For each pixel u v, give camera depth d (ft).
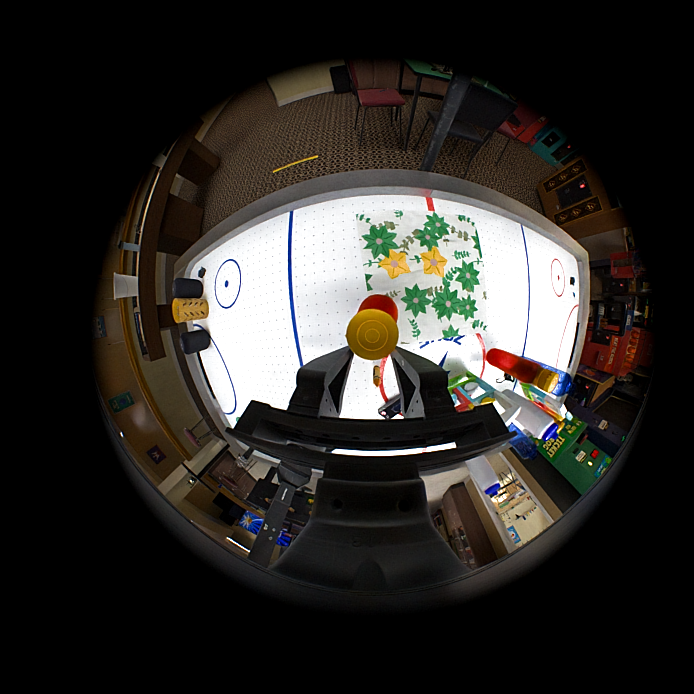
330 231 0.831
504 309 0.932
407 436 0.172
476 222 0.768
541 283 0.840
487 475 0.782
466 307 0.941
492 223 0.752
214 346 1.055
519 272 0.841
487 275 0.875
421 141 1.921
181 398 3.885
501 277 0.869
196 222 2.098
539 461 2.171
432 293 0.926
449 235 0.815
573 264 0.701
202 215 2.218
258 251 0.847
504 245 0.794
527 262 0.807
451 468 1.326
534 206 2.141
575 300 0.826
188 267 0.756
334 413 0.283
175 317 0.626
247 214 0.669
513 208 0.605
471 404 0.693
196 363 1.022
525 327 0.961
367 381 1.088
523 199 2.157
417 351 1.027
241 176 2.068
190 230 1.990
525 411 0.745
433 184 0.632
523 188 1.978
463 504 4.261
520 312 0.930
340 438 0.179
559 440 1.751
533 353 1.025
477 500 3.927
